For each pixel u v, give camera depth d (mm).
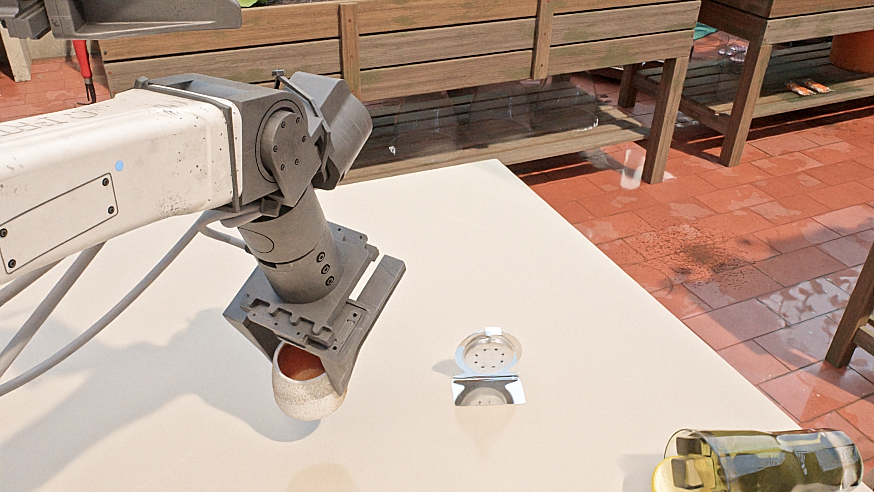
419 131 2749
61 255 302
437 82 2181
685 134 3232
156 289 844
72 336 770
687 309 2140
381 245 936
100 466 626
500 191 1069
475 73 2221
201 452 642
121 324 789
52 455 635
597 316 821
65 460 631
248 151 386
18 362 734
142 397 697
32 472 619
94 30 349
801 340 2031
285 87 487
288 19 1897
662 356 766
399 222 987
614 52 2407
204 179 365
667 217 2600
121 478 616
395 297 842
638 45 2435
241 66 1908
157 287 848
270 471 626
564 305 837
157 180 341
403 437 662
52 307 354
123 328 783
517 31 2209
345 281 539
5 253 275
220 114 361
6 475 616
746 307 2156
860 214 2652
